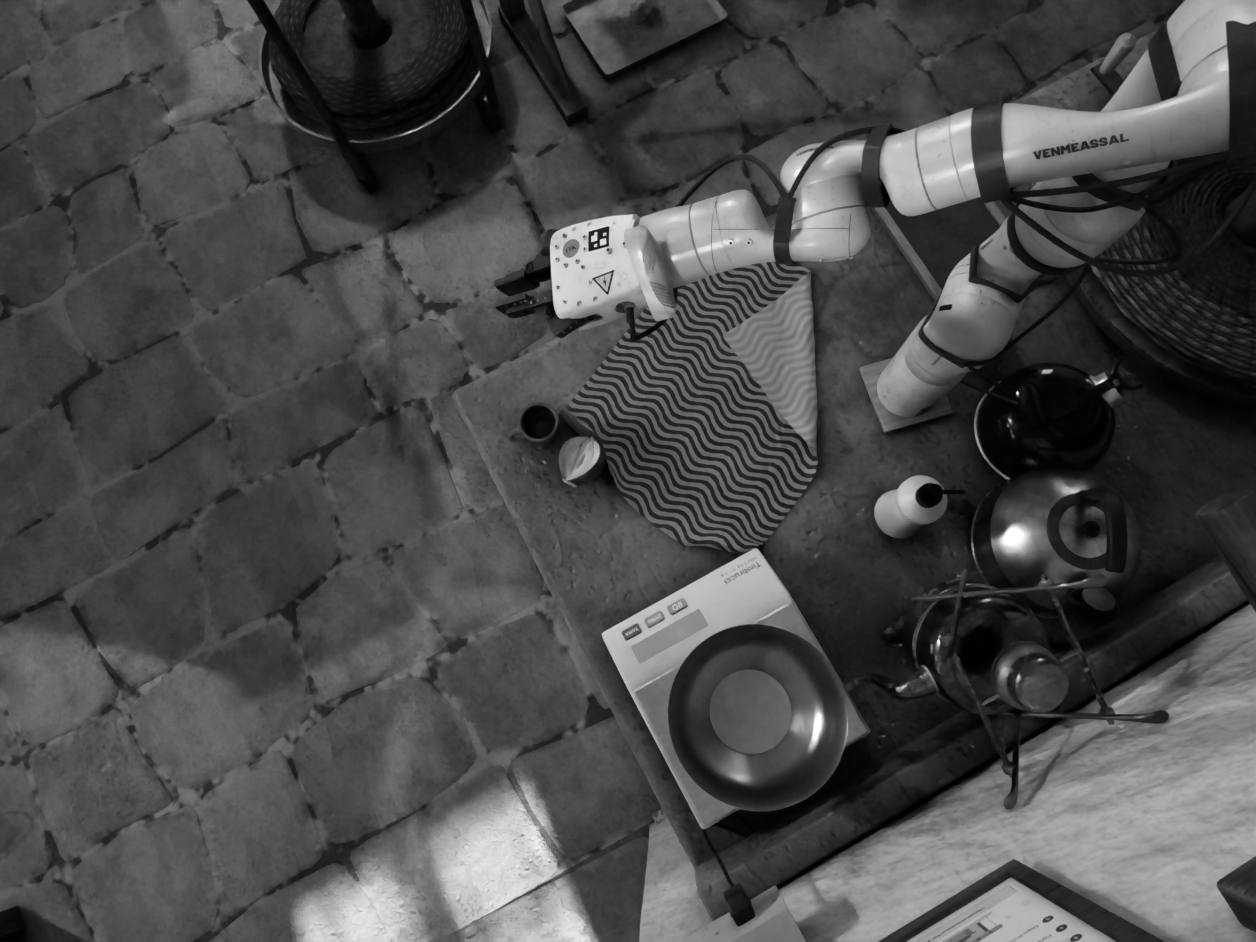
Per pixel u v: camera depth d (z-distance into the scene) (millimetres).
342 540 2034
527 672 1925
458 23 2073
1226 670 849
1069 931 538
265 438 2112
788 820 1038
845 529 1170
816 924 802
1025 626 912
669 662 1064
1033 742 972
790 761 990
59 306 2252
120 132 2387
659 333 1262
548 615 1960
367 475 2072
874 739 1096
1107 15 2307
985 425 1155
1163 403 1192
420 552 2013
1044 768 873
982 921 613
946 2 2347
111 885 1850
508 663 1933
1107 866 609
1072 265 748
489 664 1935
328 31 2107
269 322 2197
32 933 1830
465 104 2116
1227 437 1174
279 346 2177
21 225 2324
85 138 2390
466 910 1798
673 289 808
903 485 1058
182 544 2051
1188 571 1129
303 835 1856
